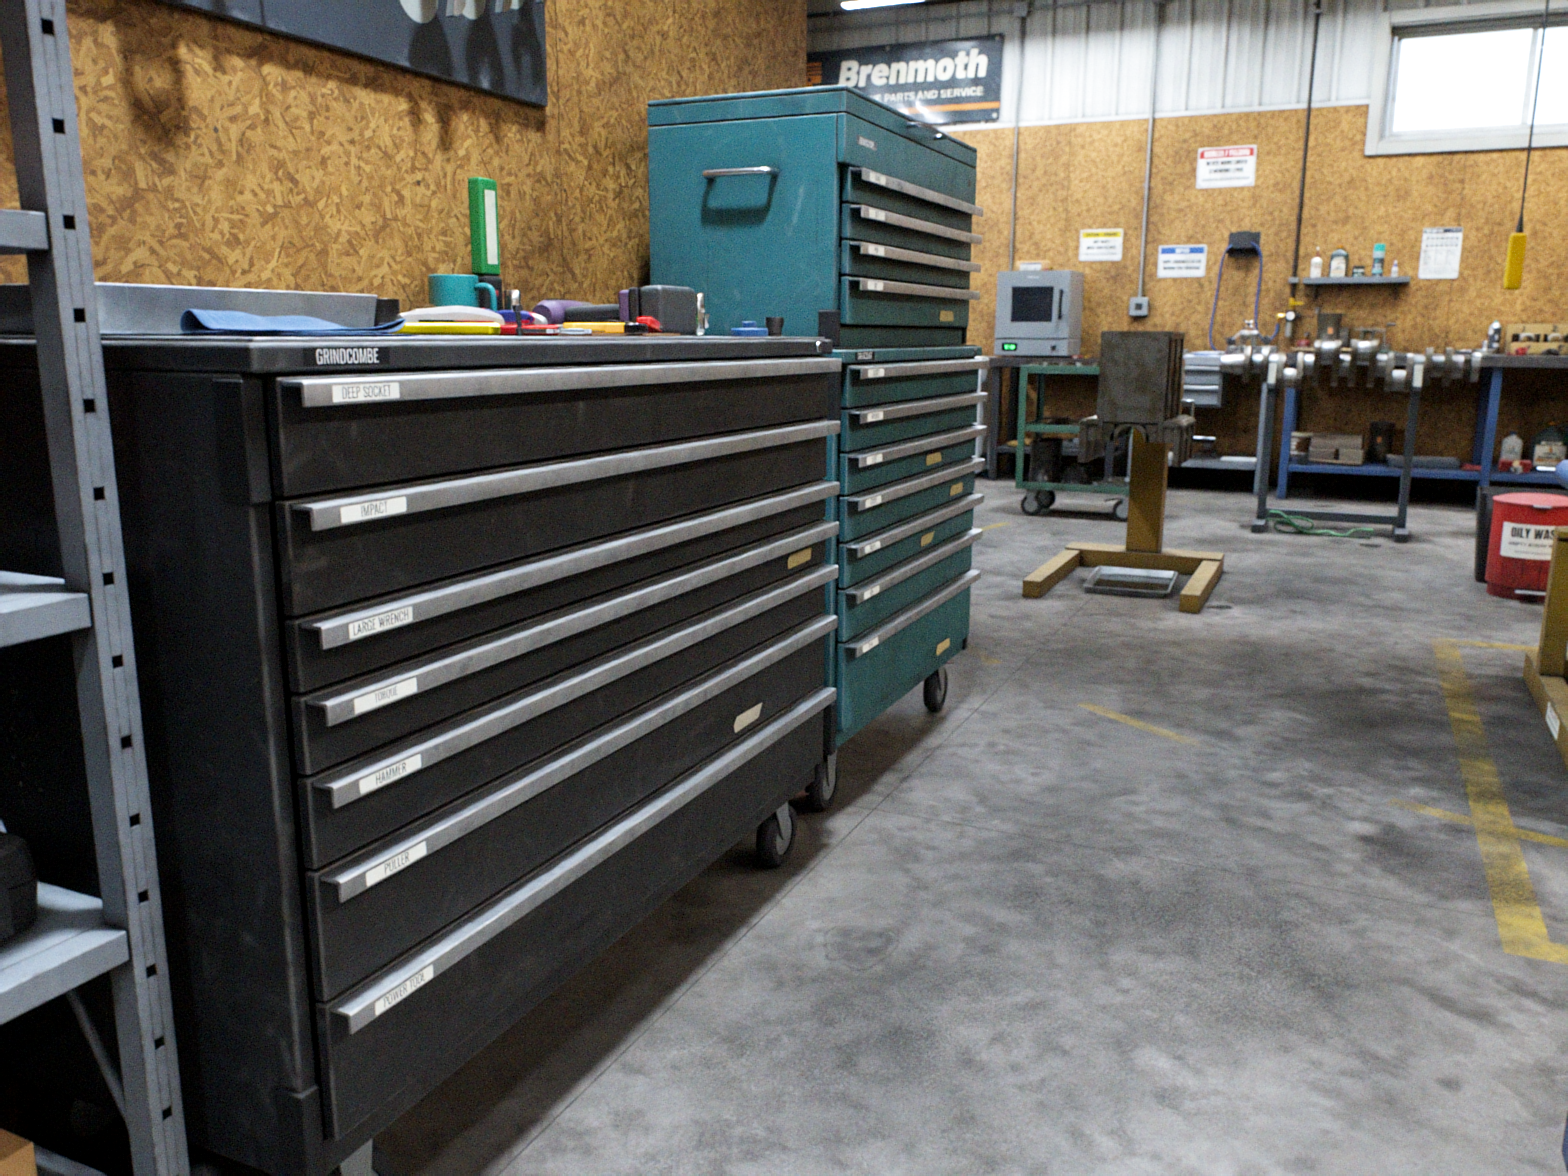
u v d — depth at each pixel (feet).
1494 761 9.730
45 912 3.849
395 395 3.841
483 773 4.567
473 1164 4.964
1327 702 11.273
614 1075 5.557
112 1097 4.386
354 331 3.958
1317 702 11.271
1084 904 7.250
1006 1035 5.891
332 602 3.801
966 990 6.293
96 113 4.969
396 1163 4.962
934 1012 6.087
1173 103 26.910
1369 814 8.638
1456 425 25.719
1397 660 12.748
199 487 3.630
